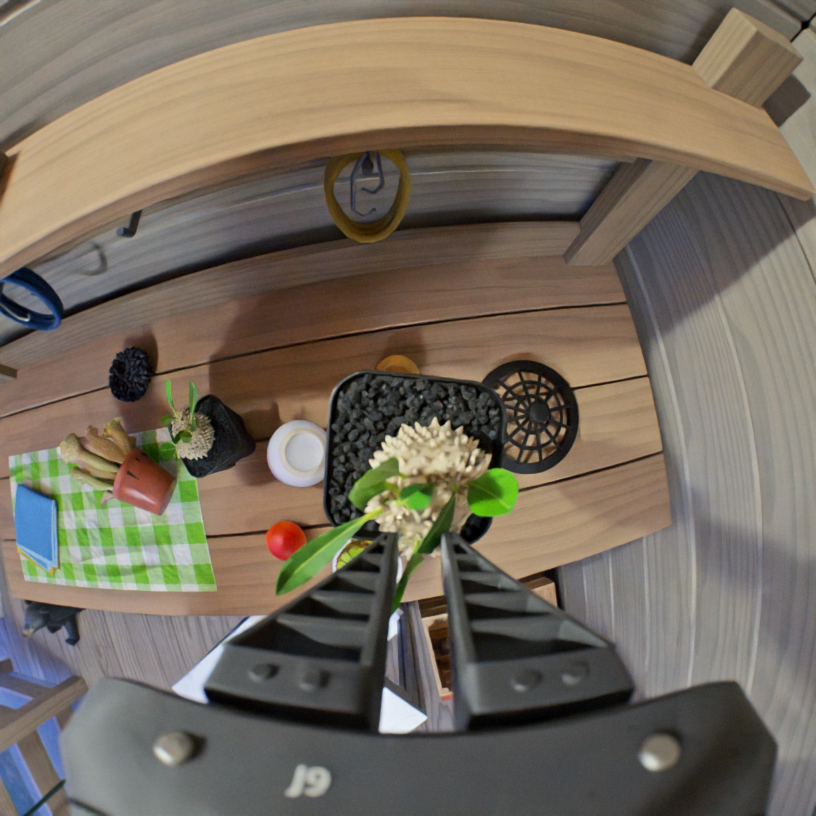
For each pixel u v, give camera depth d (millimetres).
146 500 461
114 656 1199
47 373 552
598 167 445
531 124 174
